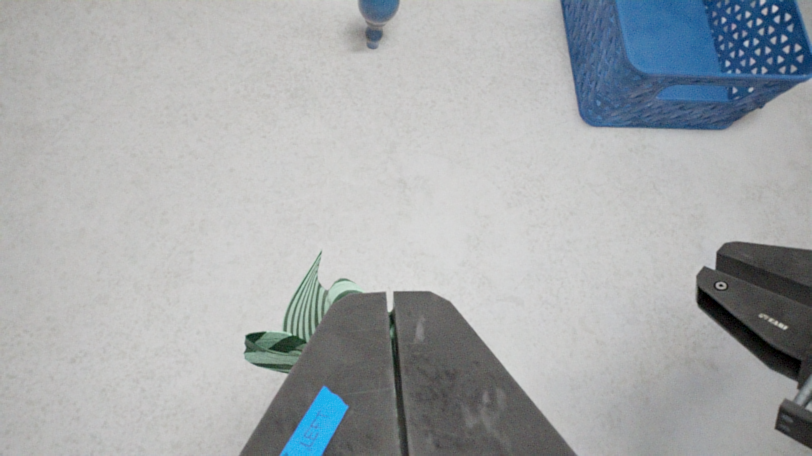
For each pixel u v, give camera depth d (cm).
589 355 54.1
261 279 52.8
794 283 33.1
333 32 62.7
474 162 59.5
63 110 56.0
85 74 57.5
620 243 58.4
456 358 12.7
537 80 63.8
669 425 52.8
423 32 64.1
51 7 59.6
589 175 60.6
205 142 56.6
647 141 62.9
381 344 13.1
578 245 57.7
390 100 60.7
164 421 47.9
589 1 60.1
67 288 50.5
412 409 11.4
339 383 12.1
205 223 53.9
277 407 11.5
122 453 46.8
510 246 56.8
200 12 61.5
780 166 63.8
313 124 58.7
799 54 56.1
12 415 46.7
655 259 58.2
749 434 53.4
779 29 58.5
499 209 58.0
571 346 54.2
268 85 59.6
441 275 55.0
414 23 64.4
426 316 13.9
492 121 61.4
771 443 53.4
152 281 51.6
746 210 61.4
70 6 59.9
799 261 33.7
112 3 60.6
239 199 55.1
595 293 56.2
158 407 48.2
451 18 65.2
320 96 59.9
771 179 63.1
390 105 60.5
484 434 10.9
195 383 49.2
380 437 10.8
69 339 49.2
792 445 53.6
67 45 58.4
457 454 10.5
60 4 59.8
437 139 59.8
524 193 59.0
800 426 28.0
